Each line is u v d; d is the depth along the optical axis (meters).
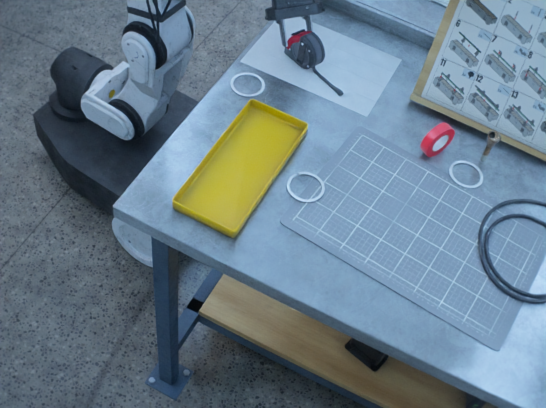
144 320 2.121
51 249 2.228
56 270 2.185
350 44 1.655
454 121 1.544
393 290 1.272
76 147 2.264
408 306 1.258
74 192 2.367
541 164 1.498
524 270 1.326
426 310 1.256
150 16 1.782
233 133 1.450
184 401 1.984
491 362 1.206
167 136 2.330
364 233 1.339
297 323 1.922
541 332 1.251
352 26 1.696
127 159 2.257
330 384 1.862
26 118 2.537
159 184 1.358
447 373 1.189
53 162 2.371
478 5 1.451
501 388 1.178
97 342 2.060
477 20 1.461
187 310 1.934
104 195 2.223
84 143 2.277
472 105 1.514
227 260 1.276
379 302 1.257
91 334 2.072
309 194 1.379
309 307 1.242
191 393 2.000
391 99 1.561
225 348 2.096
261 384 2.040
